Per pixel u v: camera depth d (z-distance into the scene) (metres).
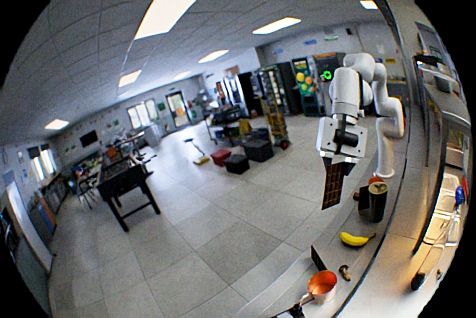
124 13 1.396
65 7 0.504
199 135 7.734
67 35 1.014
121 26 1.684
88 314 1.021
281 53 6.151
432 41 1.221
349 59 0.594
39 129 3.433
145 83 6.931
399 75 3.237
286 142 3.882
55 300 0.940
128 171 2.550
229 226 2.240
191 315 1.195
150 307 1.292
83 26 1.104
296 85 6.364
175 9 1.852
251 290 1.348
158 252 2.066
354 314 0.286
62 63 1.530
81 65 2.072
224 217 2.433
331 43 4.530
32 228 1.674
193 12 2.188
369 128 3.575
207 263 1.766
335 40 4.366
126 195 4.058
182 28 2.721
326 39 4.577
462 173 0.299
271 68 5.948
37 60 0.856
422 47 0.927
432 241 0.283
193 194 3.251
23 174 2.493
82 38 1.339
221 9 2.340
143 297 1.416
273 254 1.660
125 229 2.616
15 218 1.094
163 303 1.341
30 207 2.432
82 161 7.769
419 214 0.440
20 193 2.025
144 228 2.627
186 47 4.074
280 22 3.607
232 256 1.781
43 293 0.757
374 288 0.327
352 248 0.560
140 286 1.564
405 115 1.394
